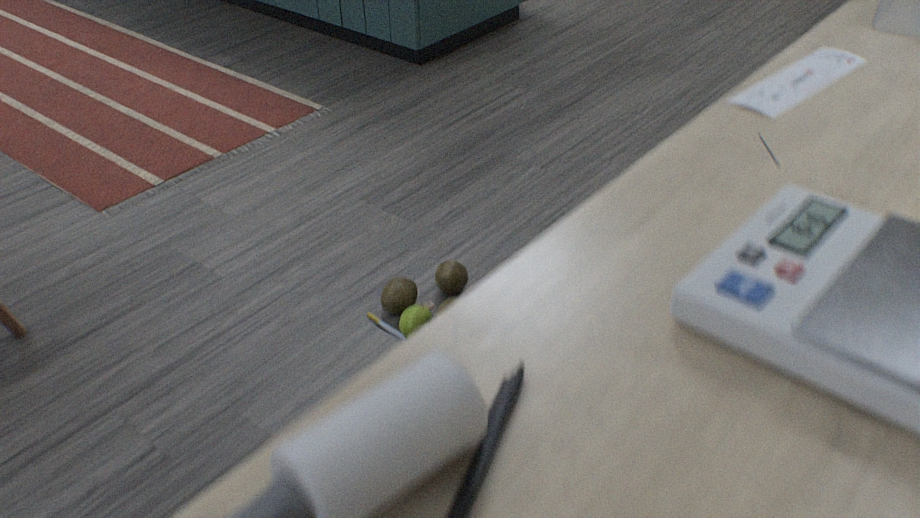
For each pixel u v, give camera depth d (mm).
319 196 2122
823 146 720
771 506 417
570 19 3133
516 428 462
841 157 704
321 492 374
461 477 435
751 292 504
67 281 1845
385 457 393
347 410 408
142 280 1844
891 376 448
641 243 606
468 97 2589
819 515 412
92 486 1382
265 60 2857
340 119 2478
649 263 586
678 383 489
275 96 2607
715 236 611
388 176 2199
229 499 426
